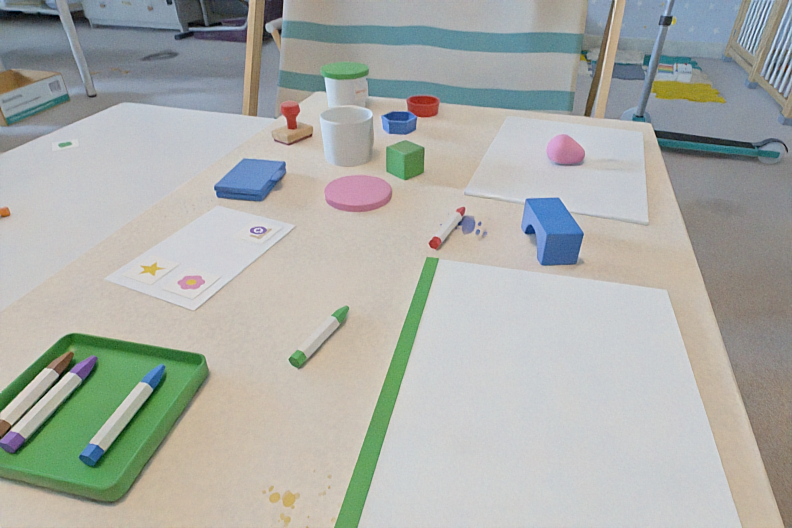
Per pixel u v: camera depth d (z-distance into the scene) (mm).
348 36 1229
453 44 1163
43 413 323
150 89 2555
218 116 902
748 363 1032
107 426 312
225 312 421
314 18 1254
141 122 875
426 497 283
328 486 294
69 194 656
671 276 465
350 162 653
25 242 562
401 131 748
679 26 3110
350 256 489
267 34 3310
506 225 538
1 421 314
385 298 437
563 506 279
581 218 551
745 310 1169
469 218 550
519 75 1130
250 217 547
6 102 2094
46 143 796
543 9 1092
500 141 718
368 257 488
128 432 321
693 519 274
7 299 480
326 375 365
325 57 1263
